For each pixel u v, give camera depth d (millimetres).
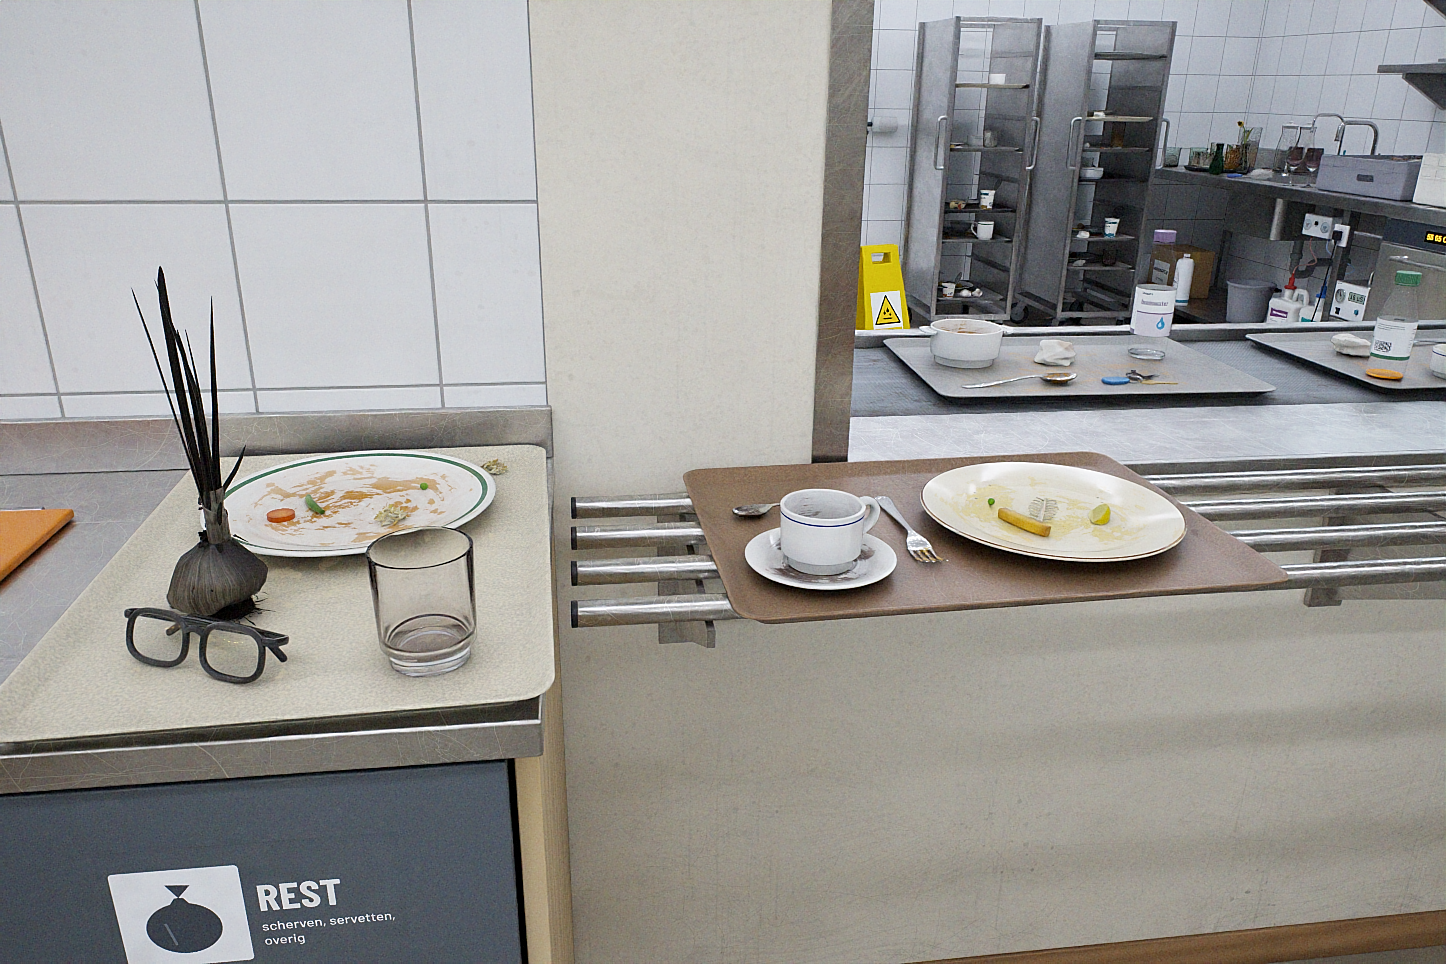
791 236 1168
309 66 1043
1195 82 5926
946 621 1374
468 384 1179
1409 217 4003
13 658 775
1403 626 1479
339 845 729
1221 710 1488
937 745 1442
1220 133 6050
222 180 1071
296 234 1096
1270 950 1662
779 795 1436
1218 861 1590
